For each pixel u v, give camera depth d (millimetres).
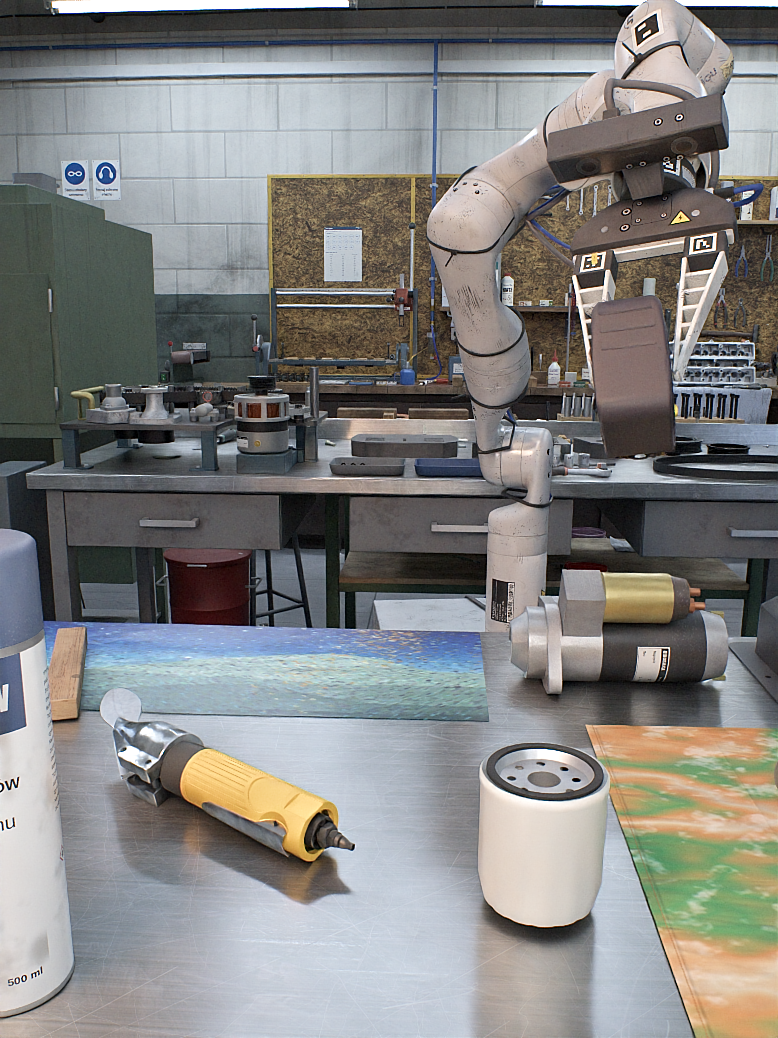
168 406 2398
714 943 510
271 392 2250
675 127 617
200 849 604
